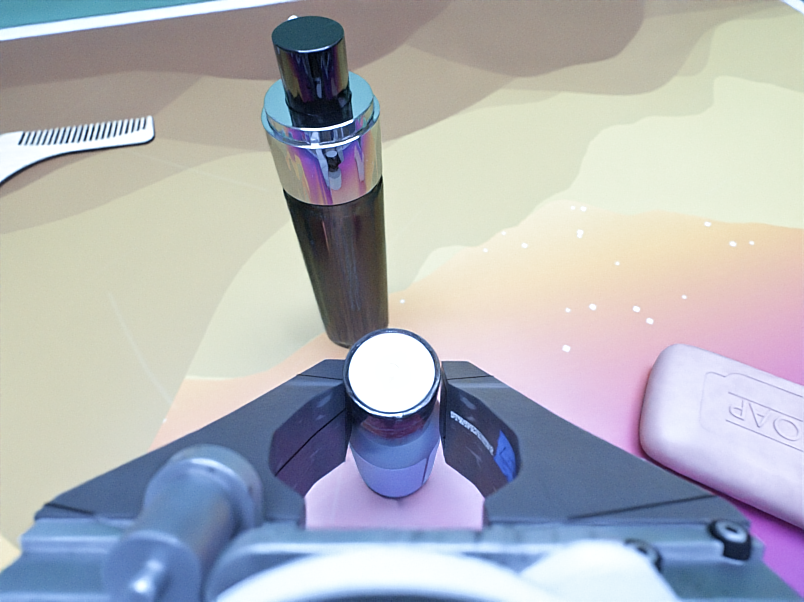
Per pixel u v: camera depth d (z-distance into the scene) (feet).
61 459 0.684
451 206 0.983
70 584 0.194
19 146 1.085
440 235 0.936
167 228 0.949
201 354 0.783
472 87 1.240
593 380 0.754
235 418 0.334
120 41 1.385
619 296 0.849
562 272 0.881
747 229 0.943
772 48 1.352
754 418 0.624
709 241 0.925
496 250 0.913
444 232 0.941
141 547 0.167
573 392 0.742
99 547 0.213
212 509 0.190
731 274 0.877
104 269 0.888
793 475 0.585
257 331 0.808
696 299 0.844
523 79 1.262
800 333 0.803
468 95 1.219
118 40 1.389
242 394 0.741
